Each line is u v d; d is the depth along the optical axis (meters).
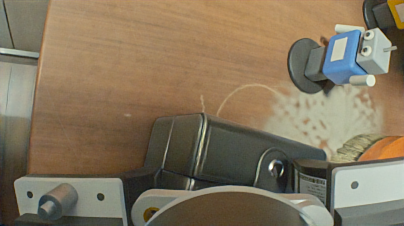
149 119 0.219
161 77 0.224
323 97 0.297
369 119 0.333
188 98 0.233
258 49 0.265
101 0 0.207
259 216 0.063
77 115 0.197
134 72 0.215
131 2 0.217
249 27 0.262
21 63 0.935
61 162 0.190
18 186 0.110
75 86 0.197
